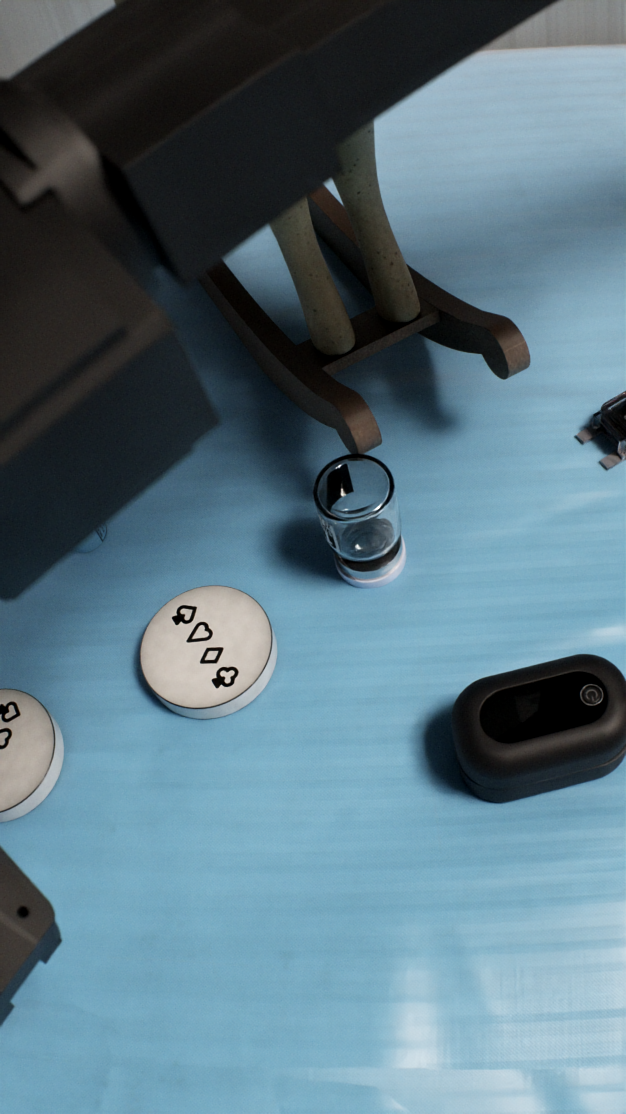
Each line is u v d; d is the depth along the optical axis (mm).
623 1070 294
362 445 366
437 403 438
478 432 427
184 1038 318
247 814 358
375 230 387
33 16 617
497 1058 302
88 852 359
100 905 350
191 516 428
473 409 434
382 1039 309
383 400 444
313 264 384
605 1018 302
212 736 374
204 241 159
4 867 240
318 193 488
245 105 146
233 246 163
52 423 132
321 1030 313
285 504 424
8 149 142
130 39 158
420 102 558
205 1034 318
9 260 136
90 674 398
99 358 132
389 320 410
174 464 166
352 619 390
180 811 362
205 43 151
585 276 465
